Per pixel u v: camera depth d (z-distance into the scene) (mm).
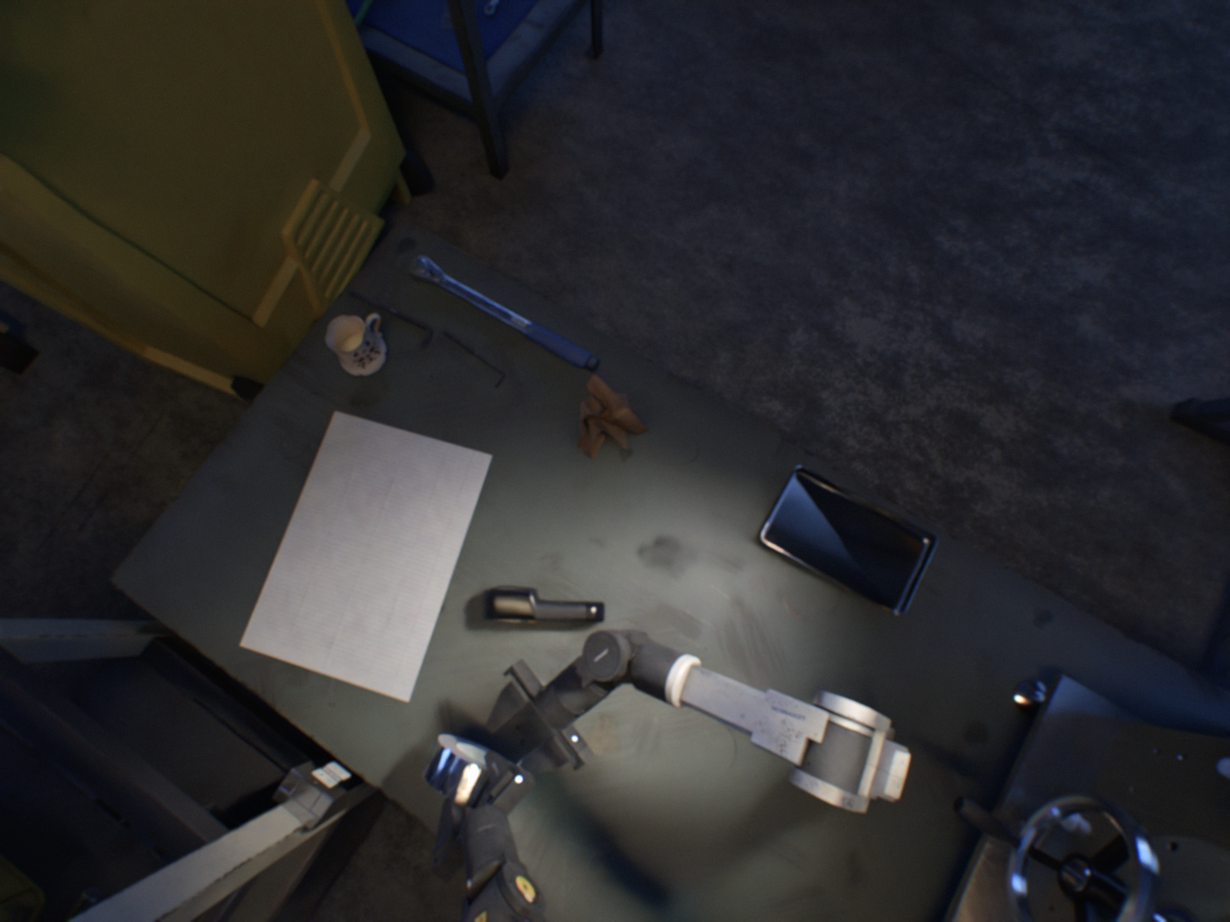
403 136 2018
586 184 1946
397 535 1065
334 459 1103
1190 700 955
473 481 1083
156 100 1044
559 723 774
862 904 905
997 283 1808
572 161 1969
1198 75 1945
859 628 998
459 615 1029
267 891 1034
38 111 895
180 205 1155
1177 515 1629
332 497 1086
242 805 1067
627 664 725
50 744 780
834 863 919
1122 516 1633
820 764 585
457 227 1927
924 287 1814
